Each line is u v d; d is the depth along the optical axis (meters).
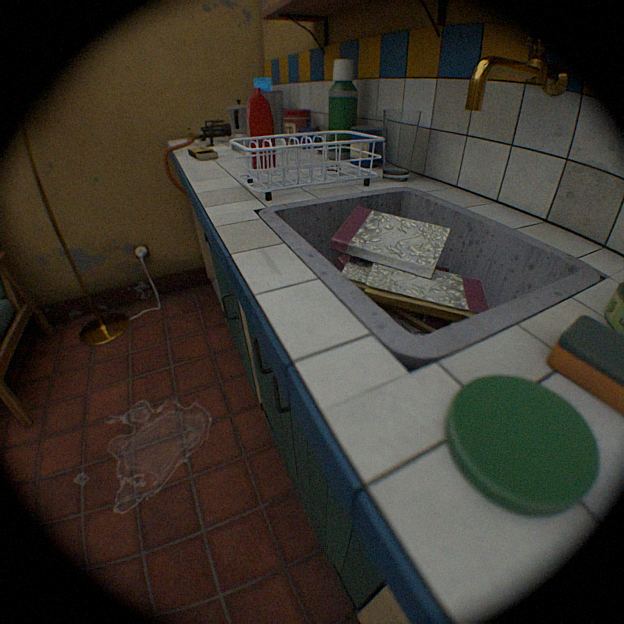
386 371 0.255
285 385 0.288
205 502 0.980
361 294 0.342
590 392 0.227
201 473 1.062
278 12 0.850
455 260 0.599
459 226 0.571
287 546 0.878
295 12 0.858
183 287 2.019
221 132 1.341
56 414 1.233
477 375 0.249
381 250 0.477
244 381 1.406
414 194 0.656
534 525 0.155
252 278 0.377
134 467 1.067
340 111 0.856
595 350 0.225
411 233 0.502
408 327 0.491
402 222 0.521
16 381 1.370
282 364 0.274
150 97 1.383
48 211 1.265
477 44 0.534
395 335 0.287
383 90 0.818
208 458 1.109
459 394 0.217
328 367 0.259
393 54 0.739
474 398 0.215
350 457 0.197
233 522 0.932
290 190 0.682
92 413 1.249
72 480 1.005
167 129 1.499
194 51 1.351
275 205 0.591
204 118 1.548
